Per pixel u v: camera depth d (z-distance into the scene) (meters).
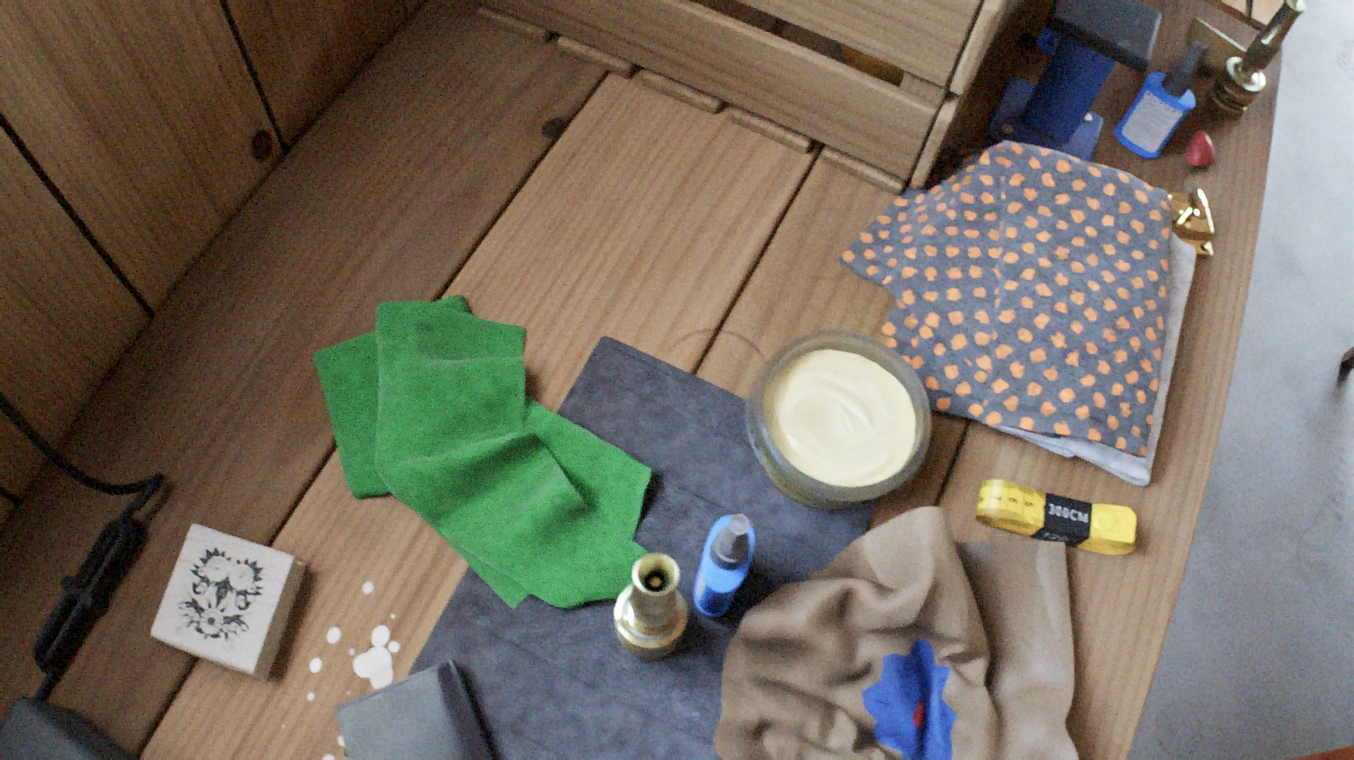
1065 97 0.625
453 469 0.501
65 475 0.513
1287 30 0.601
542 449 0.527
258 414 0.540
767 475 0.539
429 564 0.509
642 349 0.574
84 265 0.492
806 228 0.619
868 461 0.504
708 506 0.529
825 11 0.530
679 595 0.459
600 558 0.508
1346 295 1.716
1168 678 1.369
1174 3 0.754
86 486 0.512
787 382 0.521
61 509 0.504
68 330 0.500
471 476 0.508
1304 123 1.919
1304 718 1.344
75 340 0.509
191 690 0.468
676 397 0.557
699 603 0.496
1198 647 1.392
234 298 0.572
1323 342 1.661
